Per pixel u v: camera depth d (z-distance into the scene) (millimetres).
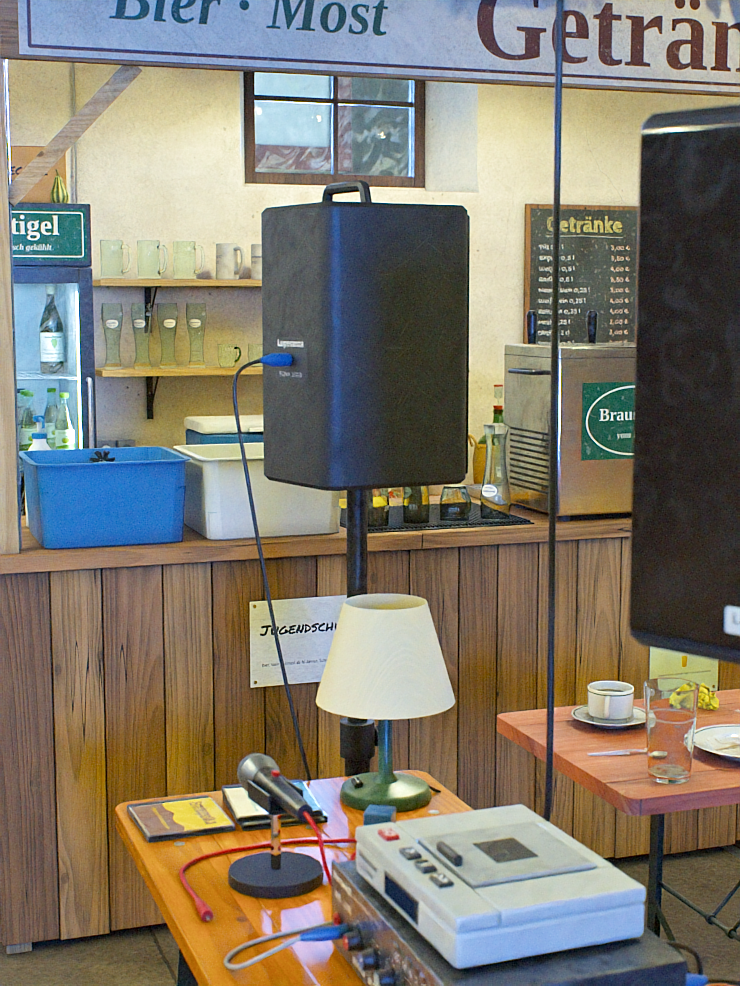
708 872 3962
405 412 2310
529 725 2624
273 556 3530
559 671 3842
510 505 4146
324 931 1645
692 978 1513
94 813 3476
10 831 3415
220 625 3524
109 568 3417
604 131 6215
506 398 4065
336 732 3653
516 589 3770
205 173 5677
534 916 1437
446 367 2332
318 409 2273
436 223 2296
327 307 2243
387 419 2298
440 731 3749
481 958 1421
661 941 1490
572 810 3906
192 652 3506
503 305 6157
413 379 2310
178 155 5634
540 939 1443
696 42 3750
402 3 3482
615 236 6257
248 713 3574
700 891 3834
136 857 2035
